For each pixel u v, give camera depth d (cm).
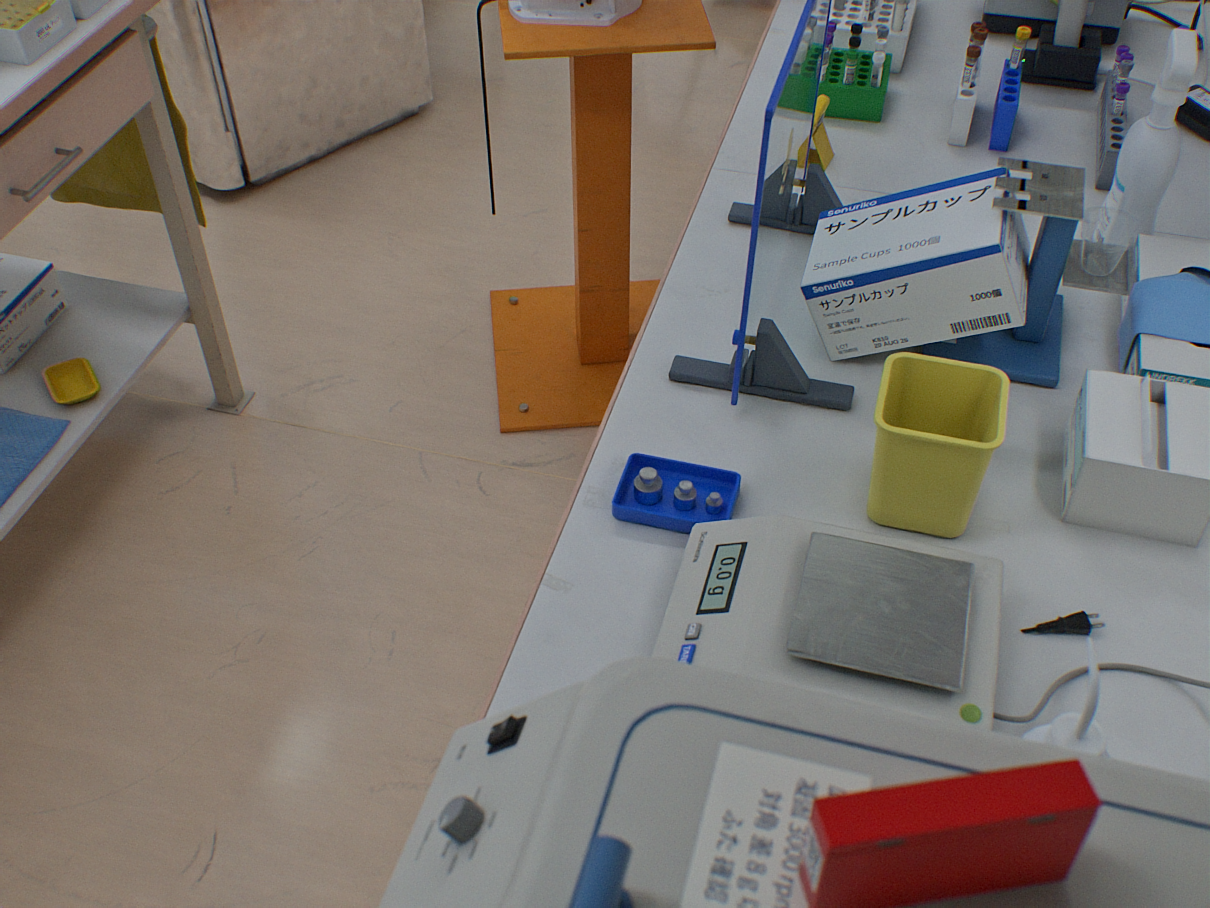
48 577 226.6
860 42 170.7
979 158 166.2
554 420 254.1
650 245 298.7
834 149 167.7
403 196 312.7
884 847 54.4
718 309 143.7
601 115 227.1
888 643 101.4
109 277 288.8
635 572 116.2
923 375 118.6
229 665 213.2
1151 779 63.6
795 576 108.3
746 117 173.5
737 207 156.0
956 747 64.7
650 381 134.9
